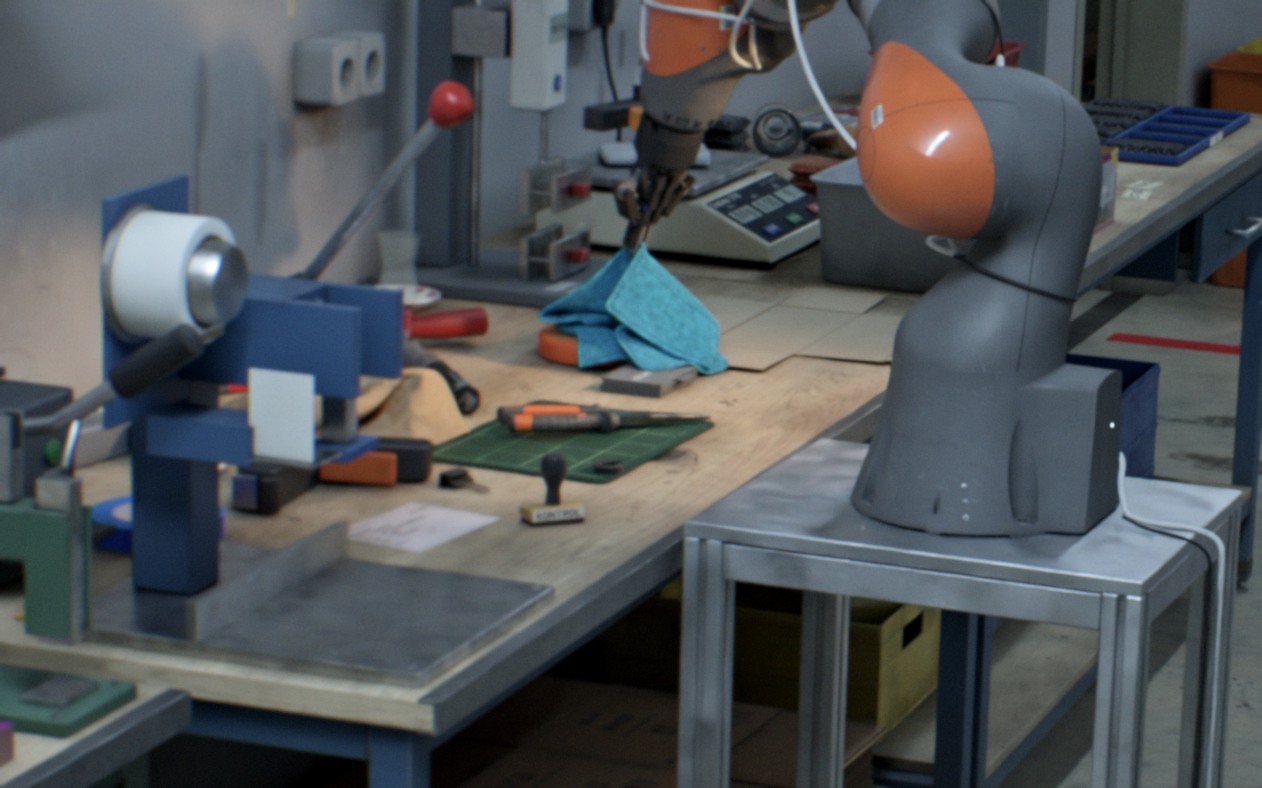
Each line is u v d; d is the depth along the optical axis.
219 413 3.228
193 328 2.978
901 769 5.064
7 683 3.052
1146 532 3.684
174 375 3.250
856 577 3.590
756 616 5.109
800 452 3.917
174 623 3.243
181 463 3.298
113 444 3.826
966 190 3.579
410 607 3.334
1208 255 6.073
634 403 4.206
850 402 4.272
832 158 5.890
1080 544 3.626
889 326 4.667
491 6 4.728
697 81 4.226
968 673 4.889
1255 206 6.400
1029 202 3.611
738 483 3.886
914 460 3.647
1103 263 5.231
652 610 5.148
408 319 4.368
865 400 4.286
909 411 3.656
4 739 2.893
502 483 3.829
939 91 3.595
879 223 4.884
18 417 2.994
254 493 3.648
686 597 3.641
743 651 5.128
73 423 3.004
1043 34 7.850
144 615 3.261
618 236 5.021
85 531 3.006
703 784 3.677
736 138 5.564
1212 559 3.781
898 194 3.585
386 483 3.766
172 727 3.081
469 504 3.742
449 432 3.983
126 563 3.463
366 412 3.950
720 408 4.206
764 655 5.121
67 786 2.915
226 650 3.188
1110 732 3.552
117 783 3.081
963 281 3.673
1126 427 6.361
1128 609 3.519
